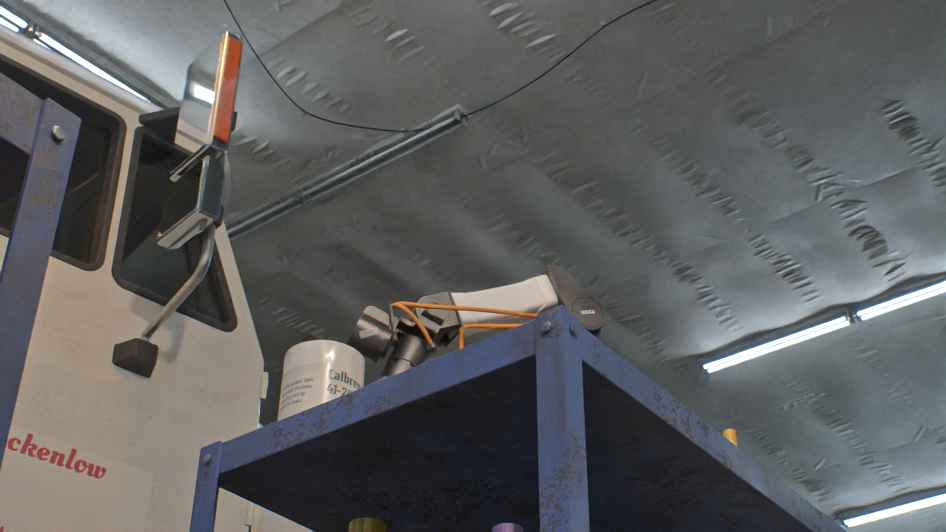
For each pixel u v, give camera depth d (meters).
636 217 8.325
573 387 1.366
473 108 7.320
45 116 1.092
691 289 9.134
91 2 6.500
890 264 8.851
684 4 6.665
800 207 8.301
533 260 8.718
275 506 1.721
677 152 7.758
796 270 8.930
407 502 1.714
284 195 7.910
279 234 8.327
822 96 7.326
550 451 1.323
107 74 6.888
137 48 6.803
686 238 8.552
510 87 7.161
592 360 1.435
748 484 1.676
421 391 1.487
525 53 6.938
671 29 6.833
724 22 6.787
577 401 1.362
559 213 8.223
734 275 8.950
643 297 9.168
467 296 1.999
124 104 3.774
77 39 6.731
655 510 1.740
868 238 8.622
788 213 8.353
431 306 1.924
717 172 7.938
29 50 3.598
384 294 9.001
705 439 1.610
